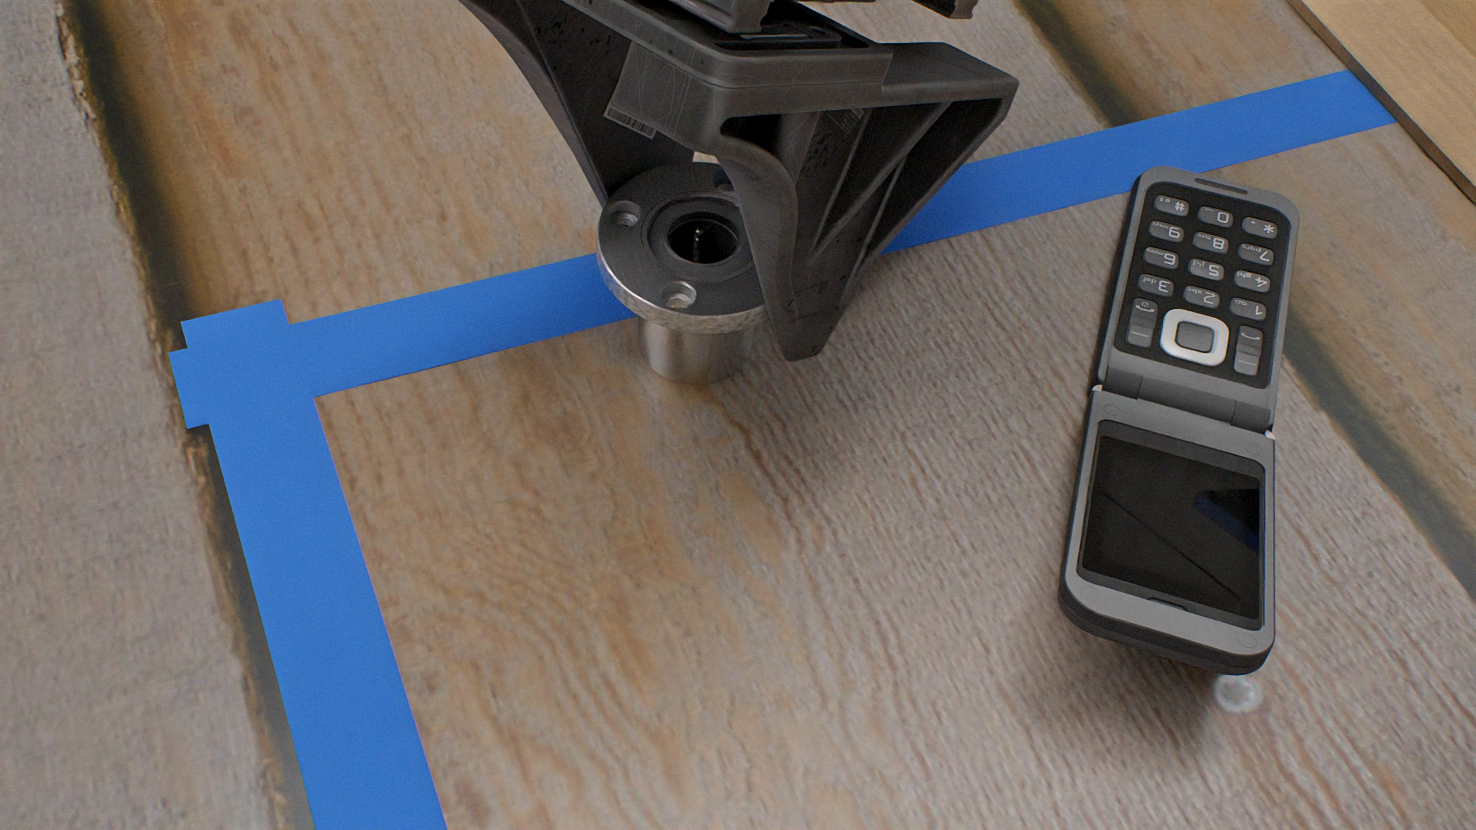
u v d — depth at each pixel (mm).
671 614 352
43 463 365
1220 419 383
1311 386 406
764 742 336
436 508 365
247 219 413
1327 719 349
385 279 405
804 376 396
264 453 370
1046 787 335
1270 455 376
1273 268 417
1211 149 456
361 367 387
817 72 281
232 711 332
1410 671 358
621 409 385
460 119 441
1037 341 408
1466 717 352
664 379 392
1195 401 383
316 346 390
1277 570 371
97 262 401
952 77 324
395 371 387
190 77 443
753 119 301
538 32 338
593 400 386
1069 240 430
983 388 397
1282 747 344
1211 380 392
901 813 329
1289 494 385
